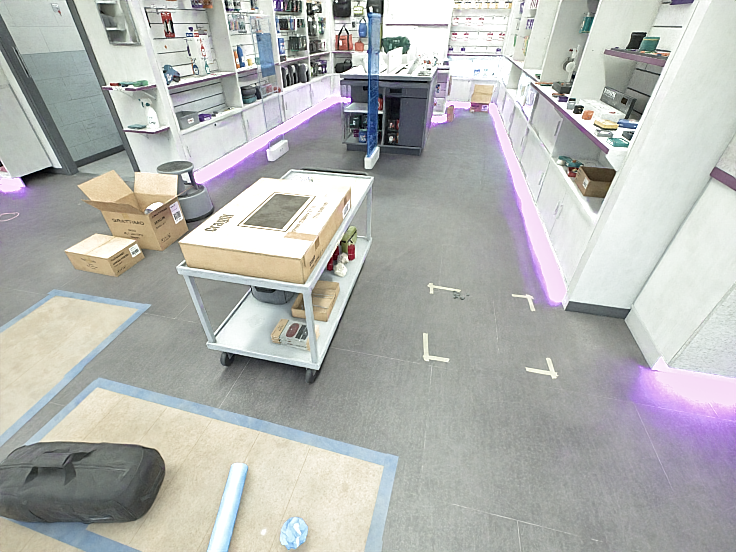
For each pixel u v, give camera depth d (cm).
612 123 191.0
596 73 239.2
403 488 127.7
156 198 272.0
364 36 678.3
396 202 330.9
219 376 167.8
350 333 191.3
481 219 302.8
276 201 160.7
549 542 114.6
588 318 201.6
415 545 113.8
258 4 468.4
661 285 172.4
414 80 394.5
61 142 371.9
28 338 187.2
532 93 425.5
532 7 477.0
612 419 150.2
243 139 447.8
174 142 332.3
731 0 119.3
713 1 120.4
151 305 209.6
